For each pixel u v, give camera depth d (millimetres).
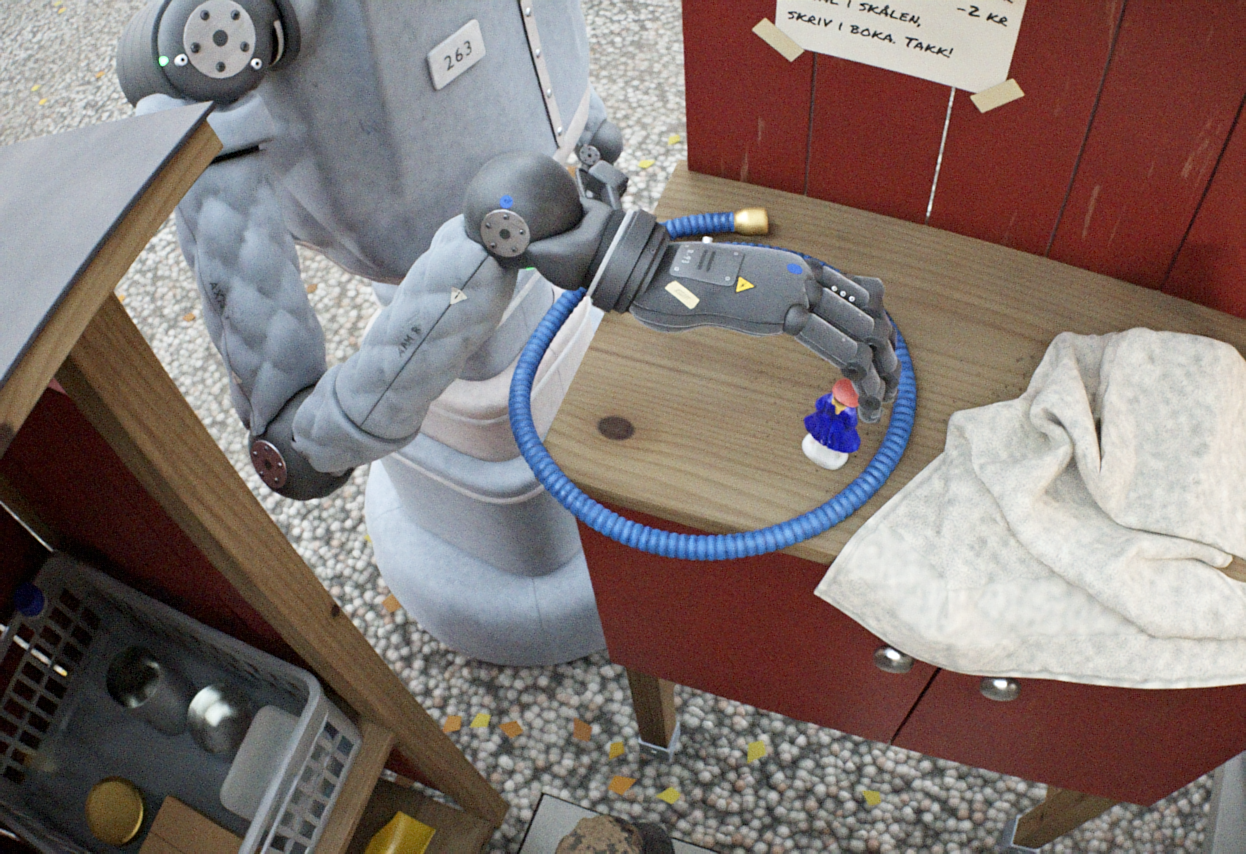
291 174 855
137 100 666
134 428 523
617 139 1365
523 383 762
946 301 786
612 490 712
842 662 881
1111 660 622
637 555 839
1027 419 681
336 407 692
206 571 801
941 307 783
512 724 1599
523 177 567
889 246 821
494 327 641
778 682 981
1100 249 771
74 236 378
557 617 1533
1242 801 1356
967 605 636
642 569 860
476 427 1278
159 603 934
